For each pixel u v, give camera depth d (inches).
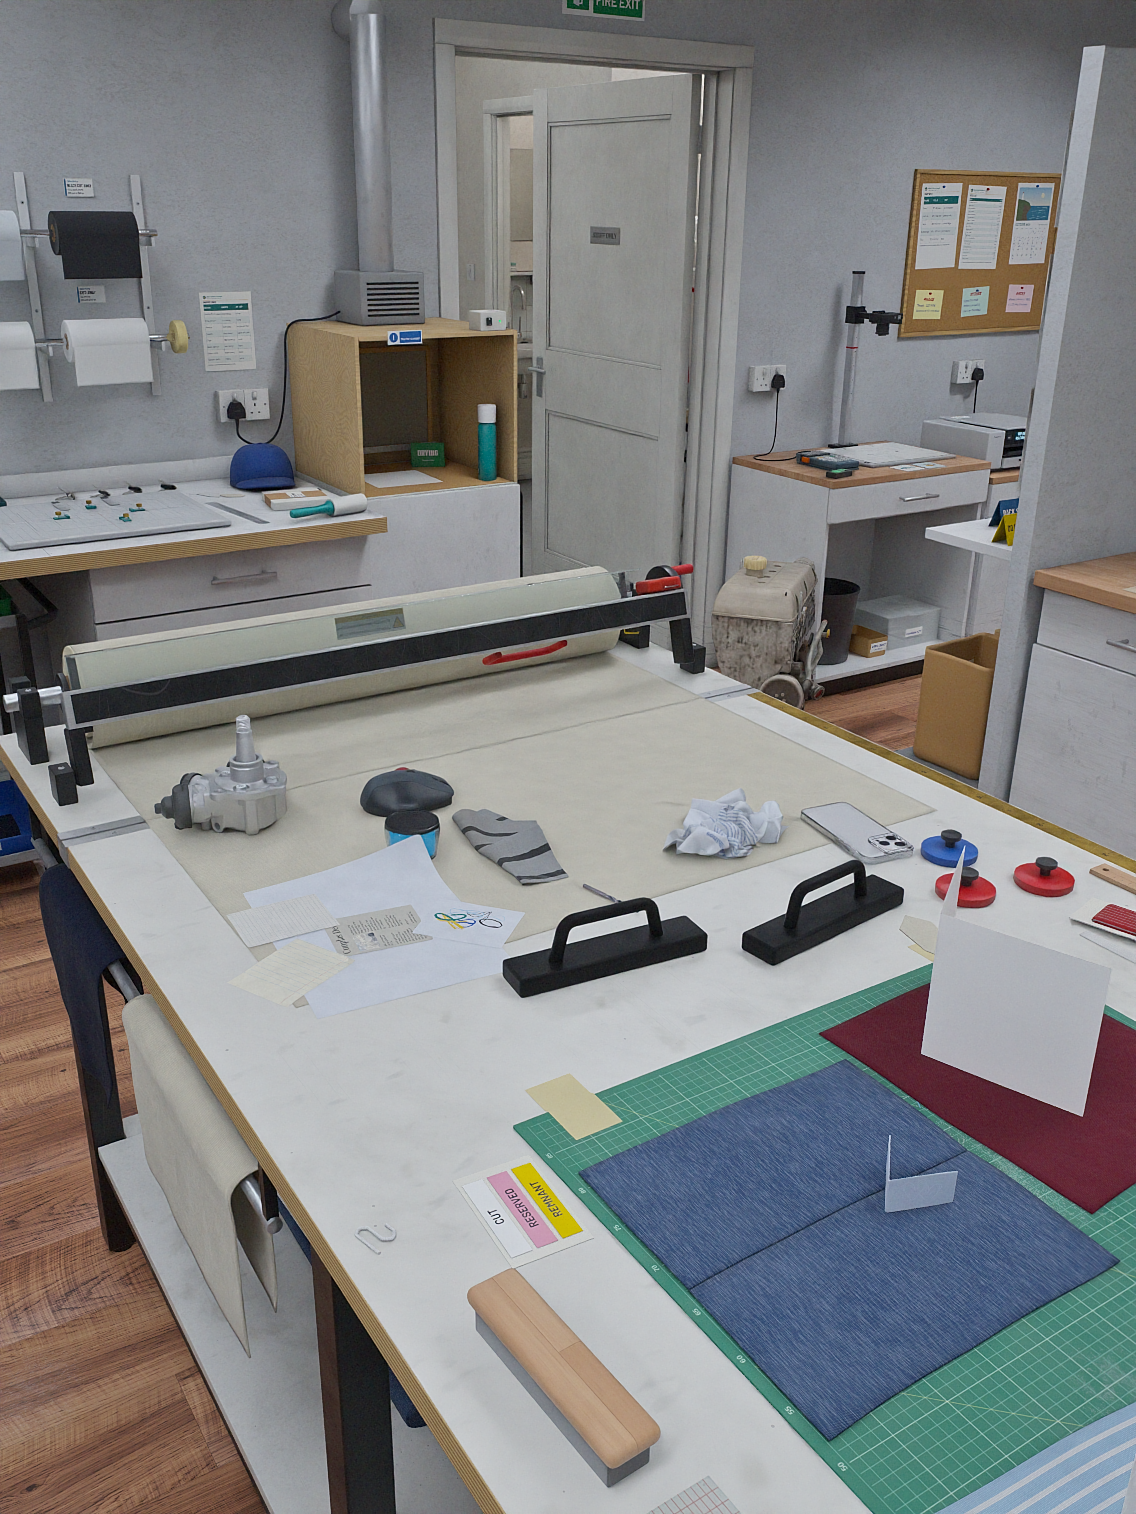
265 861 63.26
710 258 182.95
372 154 144.31
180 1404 78.42
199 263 144.64
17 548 120.35
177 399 148.13
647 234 190.98
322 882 61.19
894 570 210.10
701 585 198.97
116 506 135.09
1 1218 92.39
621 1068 48.68
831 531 207.06
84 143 134.86
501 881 61.73
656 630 207.70
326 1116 45.92
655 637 208.30
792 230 185.50
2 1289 86.43
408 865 62.19
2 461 140.55
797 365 193.89
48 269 136.88
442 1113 46.16
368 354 155.62
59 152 133.93
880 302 198.43
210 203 143.22
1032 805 126.01
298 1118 45.80
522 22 155.10
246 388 151.74
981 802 70.69
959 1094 47.26
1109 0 203.14
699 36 167.95
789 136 180.12
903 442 210.51
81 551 120.58
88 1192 94.91
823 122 182.34
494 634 80.26
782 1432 34.39
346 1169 43.44
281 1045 49.71
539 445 225.81
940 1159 43.99
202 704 71.52
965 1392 35.49
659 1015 51.88
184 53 137.07
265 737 77.68
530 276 319.71
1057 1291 38.72
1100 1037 50.61
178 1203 58.30
